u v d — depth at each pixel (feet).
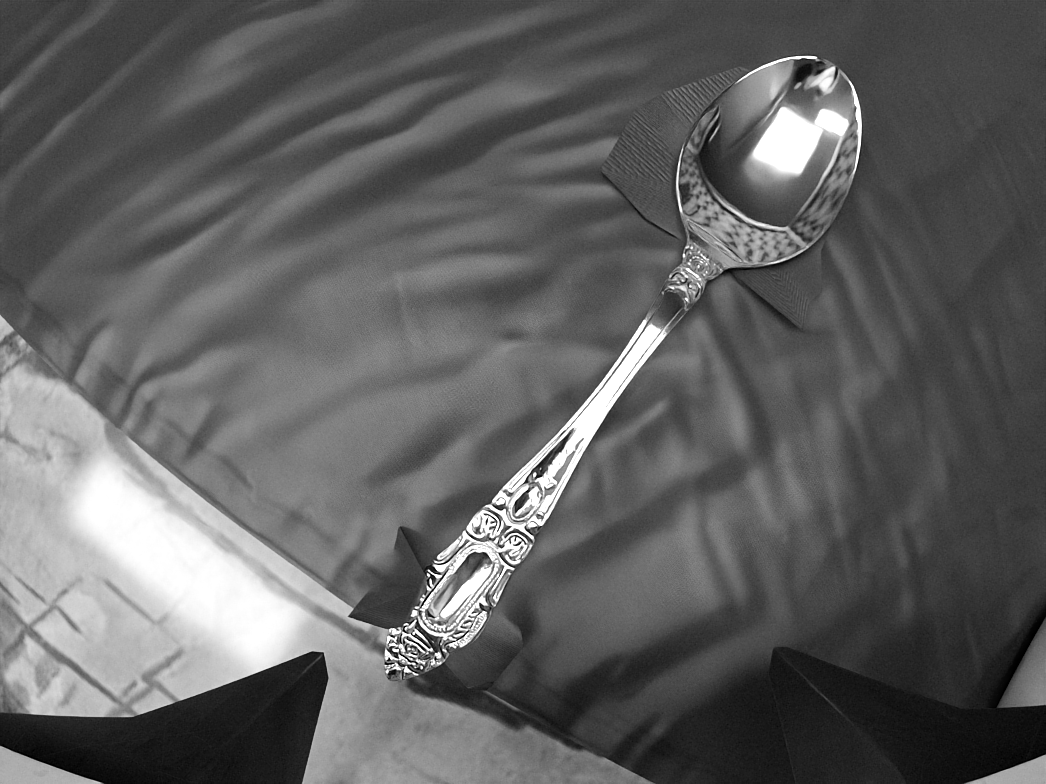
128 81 0.642
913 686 0.544
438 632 0.549
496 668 0.533
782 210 0.606
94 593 0.555
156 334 0.593
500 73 0.639
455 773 0.535
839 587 0.561
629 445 0.581
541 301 0.594
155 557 0.562
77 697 0.536
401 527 0.553
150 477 0.574
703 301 0.602
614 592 0.561
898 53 0.653
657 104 0.614
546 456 0.558
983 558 0.564
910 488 0.575
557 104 0.633
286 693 0.330
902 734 0.242
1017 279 0.612
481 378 0.583
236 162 0.622
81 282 0.602
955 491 0.575
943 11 0.672
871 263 0.611
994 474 0.577
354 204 0.614
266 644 0.552
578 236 0.605
